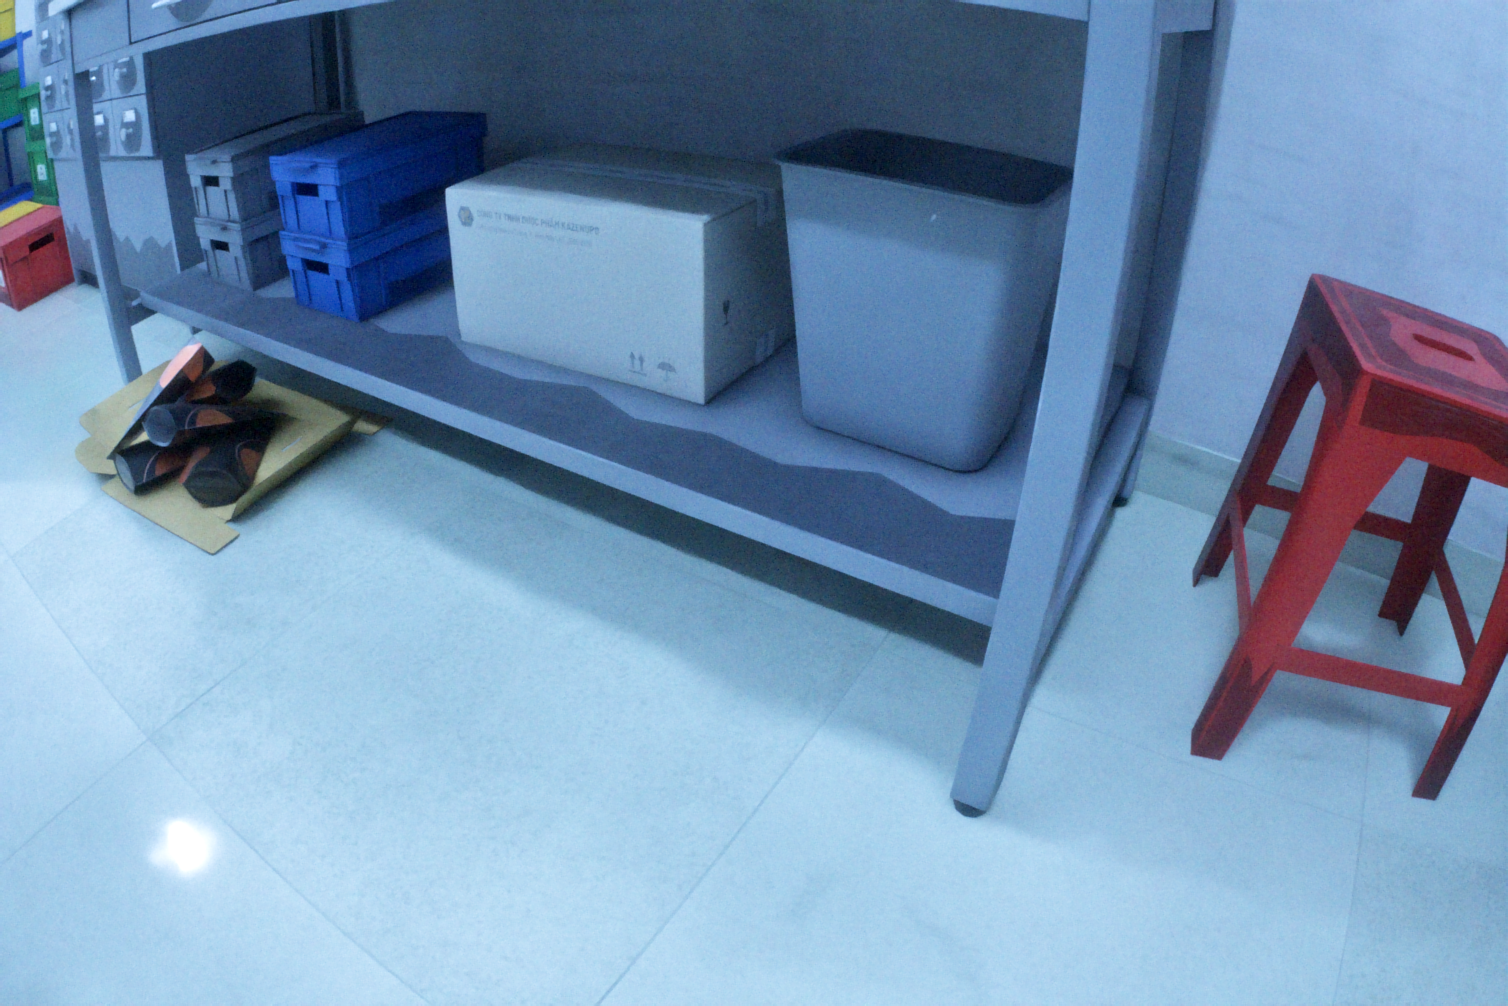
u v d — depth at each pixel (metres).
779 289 1.139
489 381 1.110
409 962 0.682
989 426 0.922
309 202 1.204
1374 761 0.857
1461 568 1.050
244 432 1.338
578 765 0.883
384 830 0.797
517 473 1.310
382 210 1.233
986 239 0.790
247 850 0.753
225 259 1.418
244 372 1.360
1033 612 0.683
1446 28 0.740
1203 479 1.241
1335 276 1.000
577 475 1.308
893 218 0.827
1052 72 1.078
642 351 1.063
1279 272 1.044
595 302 1.058
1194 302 1.134
